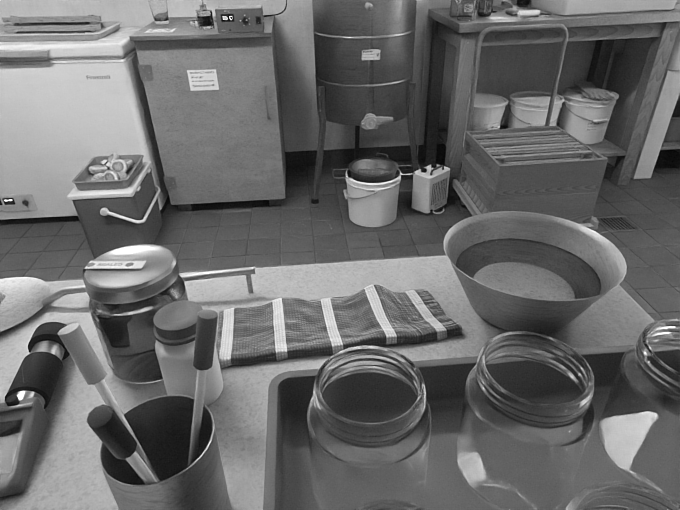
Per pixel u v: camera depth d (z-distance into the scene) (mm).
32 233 2559
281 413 390
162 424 326
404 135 3222
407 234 2478
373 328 481
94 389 437
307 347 461
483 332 489
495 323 488
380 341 469
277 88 2645
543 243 551
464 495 343
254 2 2756
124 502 276
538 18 2407
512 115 2875
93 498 352
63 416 413
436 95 3024
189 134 2495
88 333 500
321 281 568
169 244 2447
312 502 341
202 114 2450
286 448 376
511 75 3088
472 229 550
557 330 484
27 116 2349
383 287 527
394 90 2473
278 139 2548
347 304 523
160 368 401
